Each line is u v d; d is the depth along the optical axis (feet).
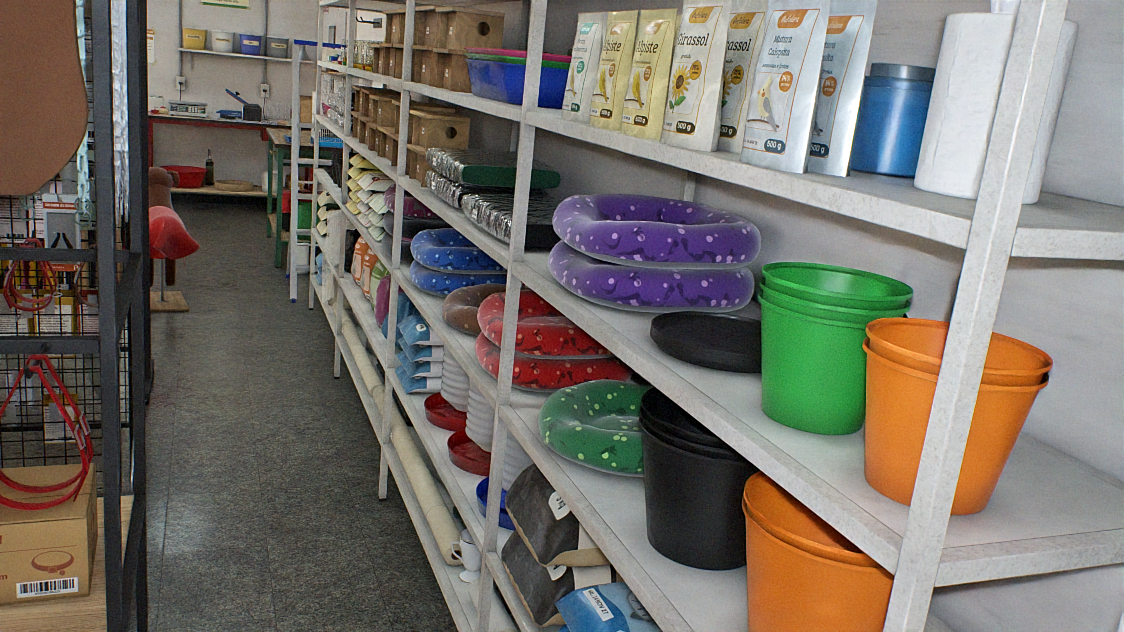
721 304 5.434
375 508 11.014
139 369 5.678
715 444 4.384
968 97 3.129
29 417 12.484
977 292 2.519
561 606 5.608
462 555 8.242
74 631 4.507
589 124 5.235
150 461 11.593
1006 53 3.045
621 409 6.438
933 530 2.705
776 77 3.542
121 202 5.813
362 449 12.603
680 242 5.222
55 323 8.078
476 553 8.156
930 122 3.286
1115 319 3.641
